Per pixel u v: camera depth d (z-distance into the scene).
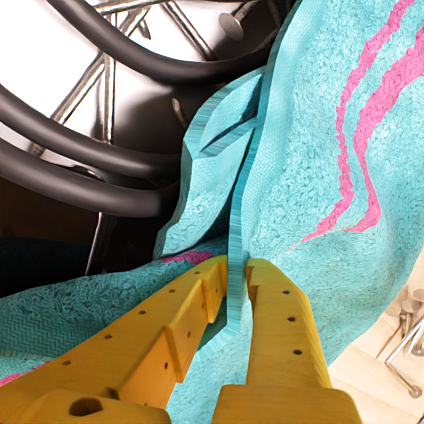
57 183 0.094
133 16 0.127
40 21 0.120
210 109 0.105
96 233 0.112
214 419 0.052
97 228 0.111
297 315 0.087
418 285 0.303
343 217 0.122
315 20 0.127
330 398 0.054
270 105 0.113
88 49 0.129
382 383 0.330
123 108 0.141
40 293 0.098
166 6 0.132
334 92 0.135
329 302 0.176
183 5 0.139
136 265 0.166
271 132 0.111
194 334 0.102
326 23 0.129
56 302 0.097
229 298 0.114
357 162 0.134
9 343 0.088
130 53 0.118
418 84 0.153
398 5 0.139
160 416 0.054
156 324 0.090
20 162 0.091
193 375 0.164
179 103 0.148
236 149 0.108
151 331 0.088
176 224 0.108
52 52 0.124
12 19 0.117
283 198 0.116
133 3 0.120
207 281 0.106
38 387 0.072
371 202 0.129
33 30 0.120
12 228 0.104
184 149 0.098
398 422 0.375
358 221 0.127
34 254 0.109
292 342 0.080
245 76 0.119
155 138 0.151
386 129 0.157
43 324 0.093
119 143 0.145
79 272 0.115
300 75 0.125
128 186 0.153
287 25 0.123
